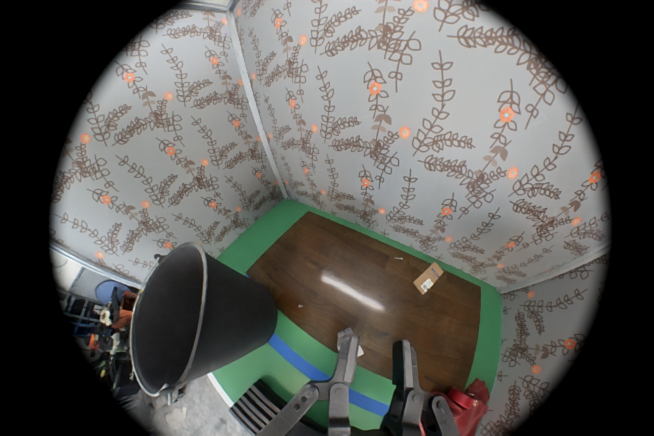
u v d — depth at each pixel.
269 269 0.392
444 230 0.274
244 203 0.476
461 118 0.093
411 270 0.349
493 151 0.088
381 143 0.224
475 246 0.225
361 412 0.093
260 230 0.528
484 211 0.163
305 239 0.472
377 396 0.121
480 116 0.069
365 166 0.295
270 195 0.586
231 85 0.169
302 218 0.554
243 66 0.138
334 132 0.260
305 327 0.266
